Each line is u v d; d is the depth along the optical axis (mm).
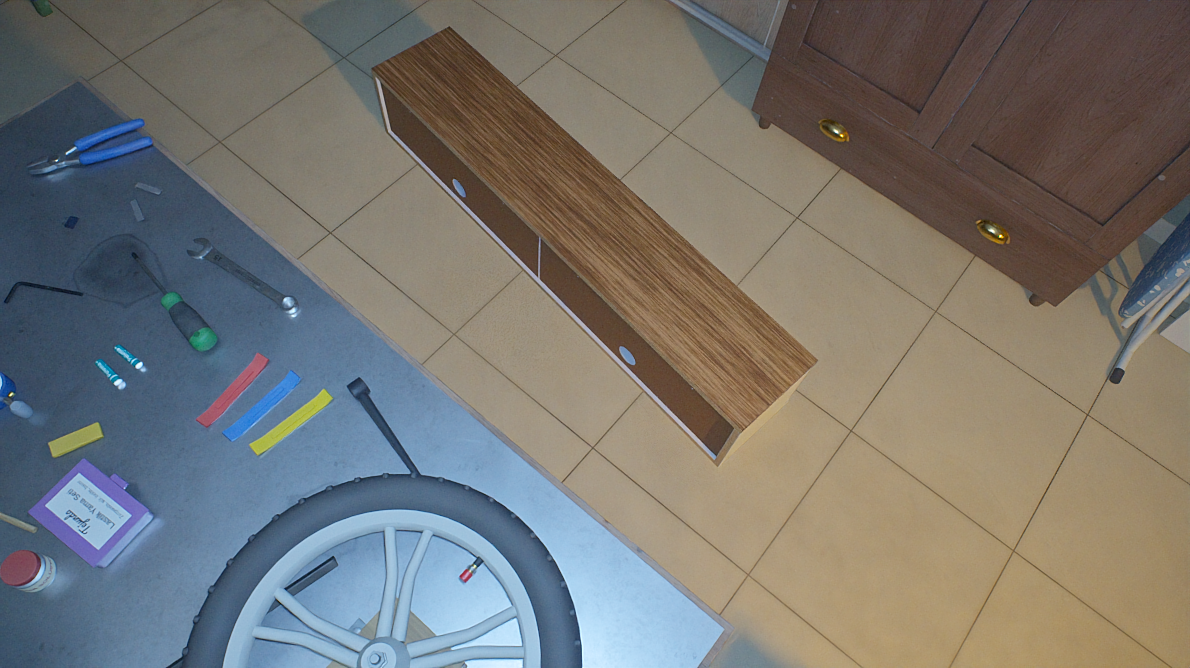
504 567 857
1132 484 2059
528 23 2665
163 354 1051
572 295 2068
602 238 1970
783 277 2271
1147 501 2040
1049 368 2203
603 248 1956
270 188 2270
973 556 1935
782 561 1892
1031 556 1947
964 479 2028
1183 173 1718
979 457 2060
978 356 2202
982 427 2101
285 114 2400
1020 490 2026
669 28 2709
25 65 2408
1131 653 1856
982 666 1816
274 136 2358
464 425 1040
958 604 1878
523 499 1001
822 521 1946
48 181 1163
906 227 2392
